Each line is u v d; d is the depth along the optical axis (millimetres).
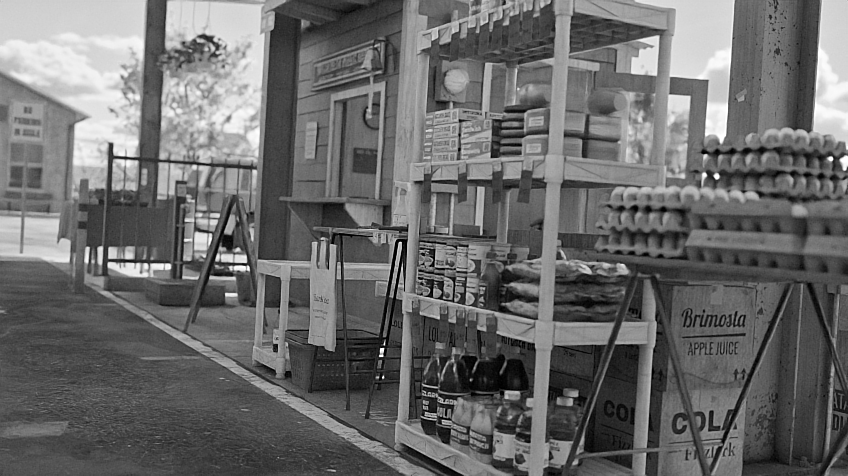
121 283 8260
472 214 6695
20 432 3117
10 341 5056
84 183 7839
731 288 2817
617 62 7245
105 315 6454
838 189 2283
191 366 4596
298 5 7327
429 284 3053
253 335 5868
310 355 4114
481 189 6704
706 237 1972
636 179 2575
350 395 4090
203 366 4616
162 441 3107
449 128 2966
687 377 2748
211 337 5668
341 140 7530
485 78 6677
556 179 2443
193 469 2797
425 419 3036
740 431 2900
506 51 3152
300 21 7707
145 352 4947
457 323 2830
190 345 5285
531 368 3371
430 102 6491
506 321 2602
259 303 4709
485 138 2772
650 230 2116
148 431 3232
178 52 11108
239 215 5899
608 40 2851
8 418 3304
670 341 2102
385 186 6589
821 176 2319
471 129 2846
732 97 3153
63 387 3903
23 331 5460
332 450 3117
